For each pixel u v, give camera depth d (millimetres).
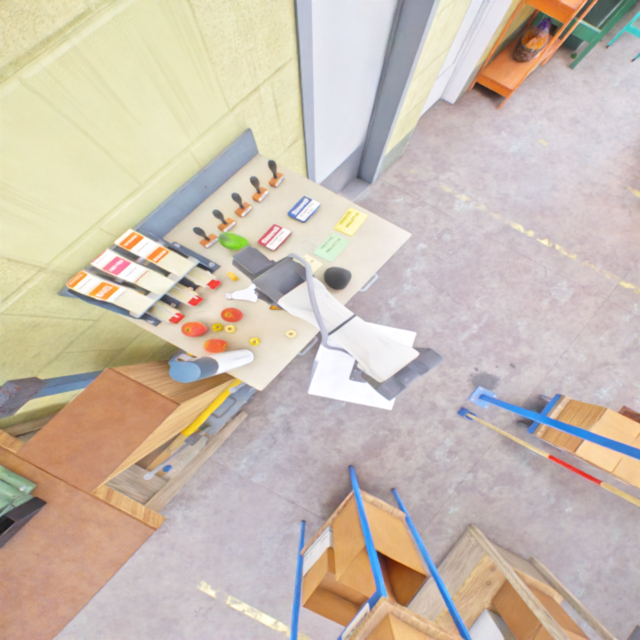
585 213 1666
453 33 970
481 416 1483
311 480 1391
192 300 528
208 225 594
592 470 1486
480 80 1631
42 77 289
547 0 1212
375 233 615
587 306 1596
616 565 1435
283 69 521
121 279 482
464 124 1687
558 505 1453
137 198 483
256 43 442
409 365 228
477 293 1563
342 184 1502
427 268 1562
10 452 556
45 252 429
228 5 373
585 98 1764
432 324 1526
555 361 1545
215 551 1326
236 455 1383
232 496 1360
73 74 306
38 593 529
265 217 604
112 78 335
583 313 1589
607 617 1402
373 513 1125
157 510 616
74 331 608
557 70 1776
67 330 590
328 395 625
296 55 520
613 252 1647
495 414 1489
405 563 914
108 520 551
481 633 1150
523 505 1442
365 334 193
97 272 471
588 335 1575
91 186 409
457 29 971
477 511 1424
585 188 1687
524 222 1634
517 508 1438
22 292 448
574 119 1740
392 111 1089
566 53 1796
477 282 1571
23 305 467
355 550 923
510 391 1509
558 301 1588
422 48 863
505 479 1452
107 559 543
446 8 810
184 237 587
